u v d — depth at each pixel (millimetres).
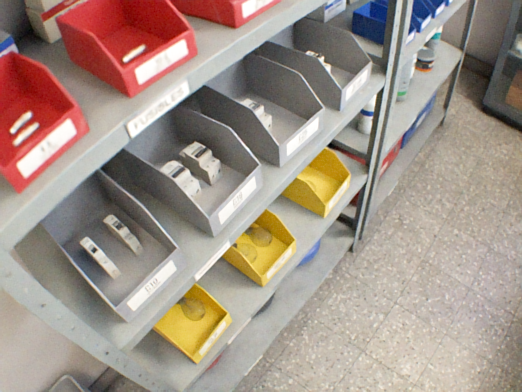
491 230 1754
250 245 1194
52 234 713
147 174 738
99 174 720
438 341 1481
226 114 838
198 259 723
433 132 2144
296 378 1450
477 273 1635
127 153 728
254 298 1100
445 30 2421
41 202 371
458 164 2000
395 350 1480
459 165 1995
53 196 381
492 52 2282
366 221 1667
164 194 755
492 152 2037
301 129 816
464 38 1706
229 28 510
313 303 1625
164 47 430
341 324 1563
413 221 1817
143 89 442
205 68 471
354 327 1551
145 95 436
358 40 1107
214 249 733
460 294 1588
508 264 1642
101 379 1391
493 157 2016
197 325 1059
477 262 1666
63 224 726
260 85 938
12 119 436
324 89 906
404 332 1519
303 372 1462
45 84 398
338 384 1424
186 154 790
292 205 1273
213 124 759
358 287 1651
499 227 1759
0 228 341
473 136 2114
